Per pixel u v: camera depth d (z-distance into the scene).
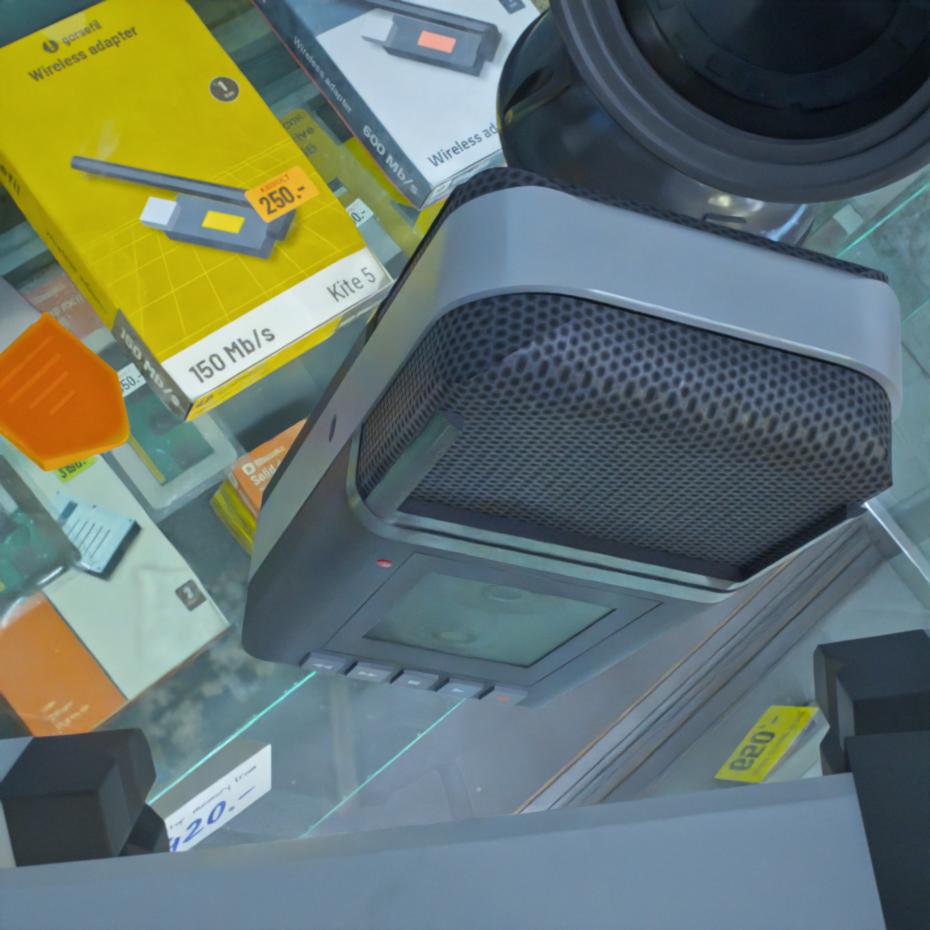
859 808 0.084
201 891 0.085
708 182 0.257
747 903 0.076
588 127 0.308
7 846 0.126
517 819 0.091
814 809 0.085
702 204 0.309
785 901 0.076
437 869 0.084
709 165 0.257
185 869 0.088
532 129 0.317
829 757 0.139
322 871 0.086
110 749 0.135
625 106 0.259
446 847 0.087
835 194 0.247
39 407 0.273
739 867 0.080
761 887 0.078
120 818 0.131
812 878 0.078
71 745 0.137
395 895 0.082
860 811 0.084
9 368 0.273
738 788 0.091
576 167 0.311
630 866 0.082
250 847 0.092
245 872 0.087
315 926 0.080
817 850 0.081
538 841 0.086
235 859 0.089
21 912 0.085
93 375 0.278
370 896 0.082
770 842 0.082
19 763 0.134
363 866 0.086
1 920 0.085
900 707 0.124
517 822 0.090
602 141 0.307
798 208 0.320
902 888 0.063
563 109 0.311
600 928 0.076
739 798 0.089
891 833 0.071
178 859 0.091
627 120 0.259
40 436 0.271
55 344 0.278
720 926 0.075
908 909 0.060
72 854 0.127
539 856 0.084
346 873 0.085
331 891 0.083
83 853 0.127
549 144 0.314
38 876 0.091
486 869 0.084
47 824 0.127
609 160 0.308
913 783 0.081
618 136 0.306
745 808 0.086
